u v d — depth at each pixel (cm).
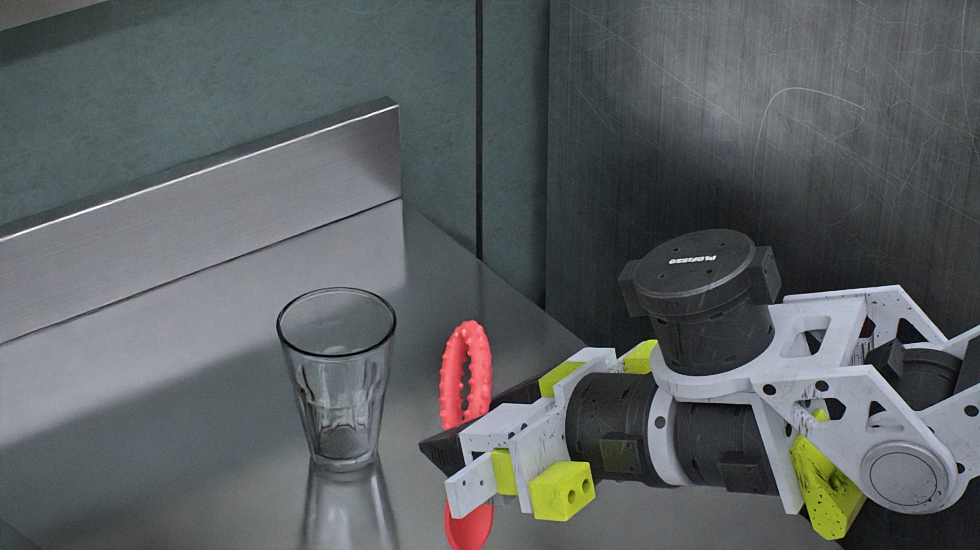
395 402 142.6
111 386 144.3
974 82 125.7
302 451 138.1
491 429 102.6
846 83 135.8
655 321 96.2
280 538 130.6
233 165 153.6
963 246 131.5
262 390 143.9
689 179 155.0
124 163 150.5
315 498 133.9
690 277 94.6
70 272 149.3
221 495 134.2
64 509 133.1
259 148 154.9
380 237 160.7
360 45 158.6
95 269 150.5
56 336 149.5
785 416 94.3
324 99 159.0
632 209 163.2
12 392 143.8
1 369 146.1
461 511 99.6
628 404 101.8
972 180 128.8
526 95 172.0
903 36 129.6
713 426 98.6
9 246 145.0
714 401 96.6
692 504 133.3
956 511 141.4
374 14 157.9
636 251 164.8
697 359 95.6
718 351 95.1
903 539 147.6
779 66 141.2
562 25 162.8
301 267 157.1
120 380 144.9
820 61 137.3
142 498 134.0
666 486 102.4
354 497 134.0
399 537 130.6
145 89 148.4
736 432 97.8
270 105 156.1
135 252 152.0
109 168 149.9
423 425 140.4
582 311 175.3
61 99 144.5
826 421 94.3
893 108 132.7
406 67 162.5
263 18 151.7
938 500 93.4
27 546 130.1
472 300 153.2
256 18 151.3
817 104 139.1
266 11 151.6
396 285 155.0
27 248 146.0
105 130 148.0
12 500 133.9
